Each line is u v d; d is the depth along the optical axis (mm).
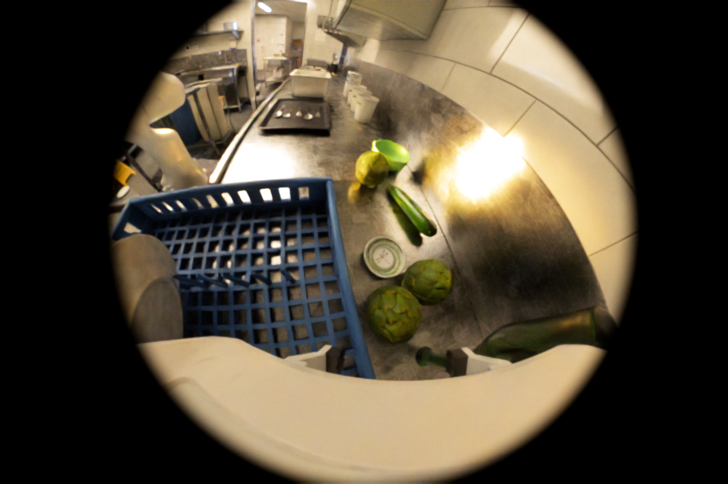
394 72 544
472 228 344
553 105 125
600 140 74
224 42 929
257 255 250
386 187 466
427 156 468
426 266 266
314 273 275
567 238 143
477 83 253
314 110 635
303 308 223
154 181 677
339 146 513
